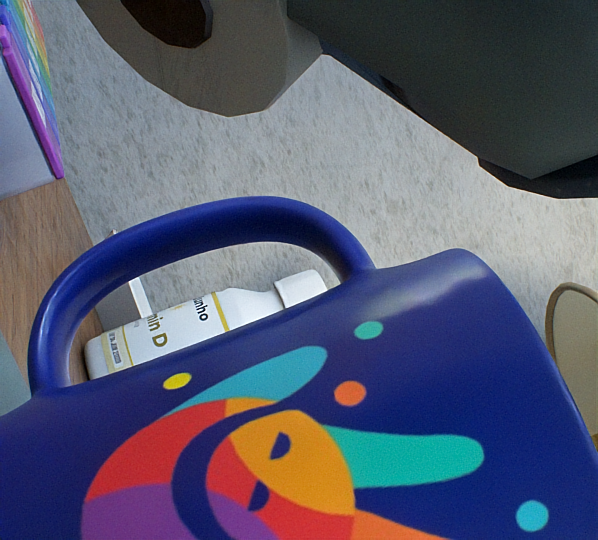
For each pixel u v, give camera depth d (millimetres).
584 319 748
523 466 163
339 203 891
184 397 177
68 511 165
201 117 837
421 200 907
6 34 317
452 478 162
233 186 865
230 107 89
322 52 87
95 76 807
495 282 181
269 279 903
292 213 226
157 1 85
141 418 175
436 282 185
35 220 429
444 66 72
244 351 184
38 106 329
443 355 171
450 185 907
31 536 164
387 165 887
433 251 928
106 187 842
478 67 71
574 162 79
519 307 175
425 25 71
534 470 163
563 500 162
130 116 825
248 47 82
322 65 843
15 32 344
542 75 70
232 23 81
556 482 163
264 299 425
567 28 68
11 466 174
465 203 917
